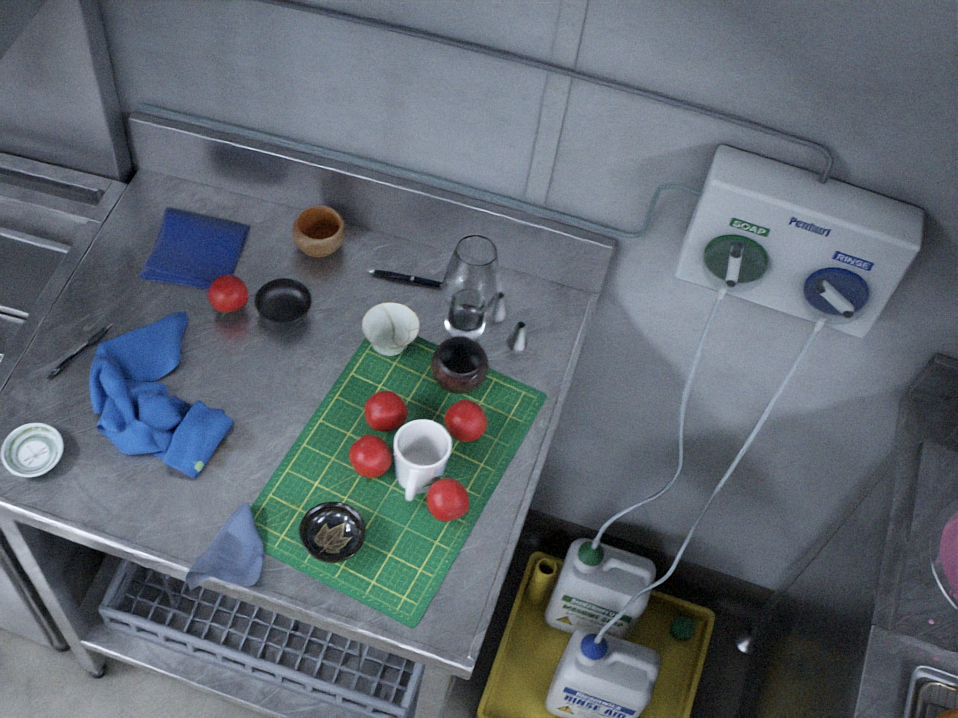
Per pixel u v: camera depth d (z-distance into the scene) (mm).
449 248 1867
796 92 1365
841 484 2032
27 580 2139
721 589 2520
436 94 1611
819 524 2168
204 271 1864
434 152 1716
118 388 1739
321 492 1686
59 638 2399
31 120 1909
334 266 1868
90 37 1692
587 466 2315
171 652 2304
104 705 2508
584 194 1673
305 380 1774
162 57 1743
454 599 1611
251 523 1644
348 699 2236
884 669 1544
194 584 1627
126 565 2291
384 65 1598
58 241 2036
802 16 1266
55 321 1839
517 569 2615
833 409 1865
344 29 1565
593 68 1463
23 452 1726
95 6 1669
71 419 1758
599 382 2060
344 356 1791
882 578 1603
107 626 2319
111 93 1826
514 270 1855
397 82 1618
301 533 1616
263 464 1713
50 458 1718
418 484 1651
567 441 2265
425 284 1840
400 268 1862
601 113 1526
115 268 1882
